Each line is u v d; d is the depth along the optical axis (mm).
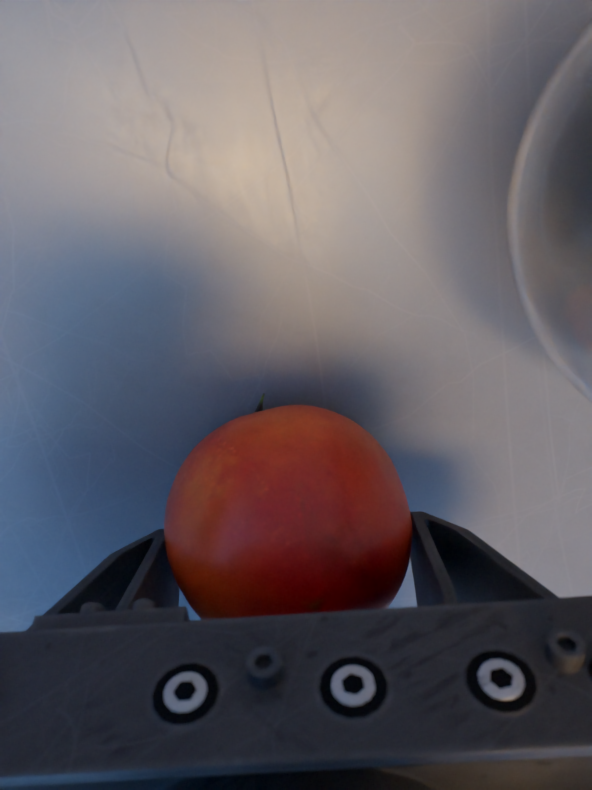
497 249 164
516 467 191
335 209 154
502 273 167
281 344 165
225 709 83
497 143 154
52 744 82
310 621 93
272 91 142
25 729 84
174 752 79
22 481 168
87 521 176
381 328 168
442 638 89
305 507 132
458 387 178
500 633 89
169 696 85
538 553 205
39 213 144
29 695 87
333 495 134
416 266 163
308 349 167
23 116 137
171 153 144
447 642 89
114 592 153
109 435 167
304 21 138
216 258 154
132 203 147
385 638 90
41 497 171
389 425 179
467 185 157
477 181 157
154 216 148
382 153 151
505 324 173
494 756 77
